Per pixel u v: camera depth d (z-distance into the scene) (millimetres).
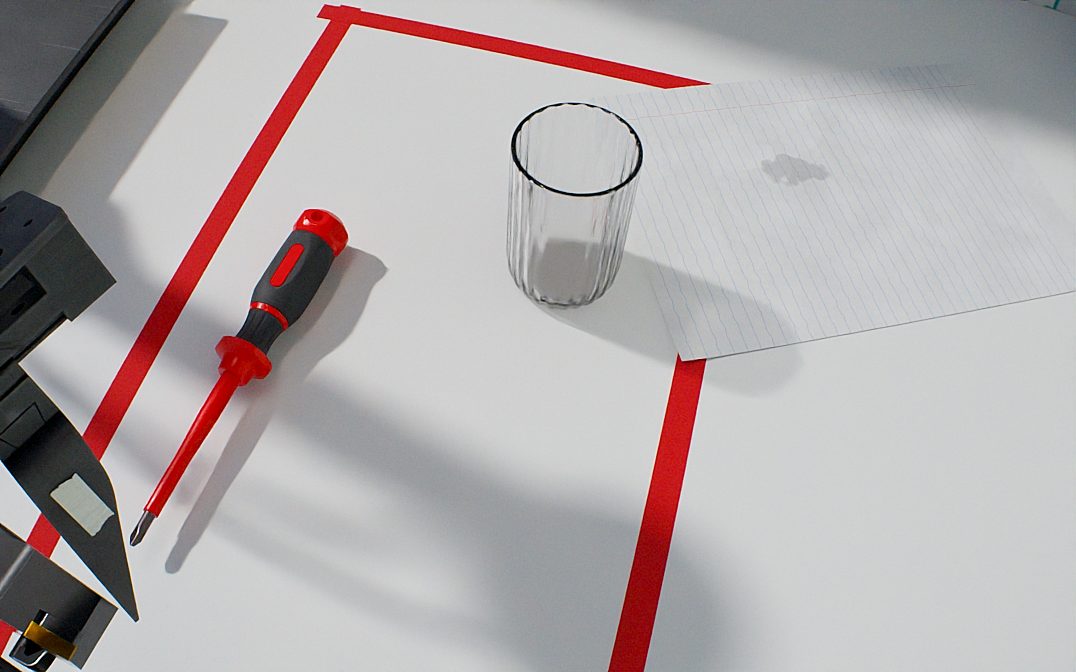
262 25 682
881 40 713
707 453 509
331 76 655
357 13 693
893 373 544
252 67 657
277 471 490
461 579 464
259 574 459
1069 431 528
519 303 557
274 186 597
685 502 493
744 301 566
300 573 461
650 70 674
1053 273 593
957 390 540
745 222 600
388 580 462
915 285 580
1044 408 536
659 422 518
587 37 691
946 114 670
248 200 589
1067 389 544
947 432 524
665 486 497
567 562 472
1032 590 472
